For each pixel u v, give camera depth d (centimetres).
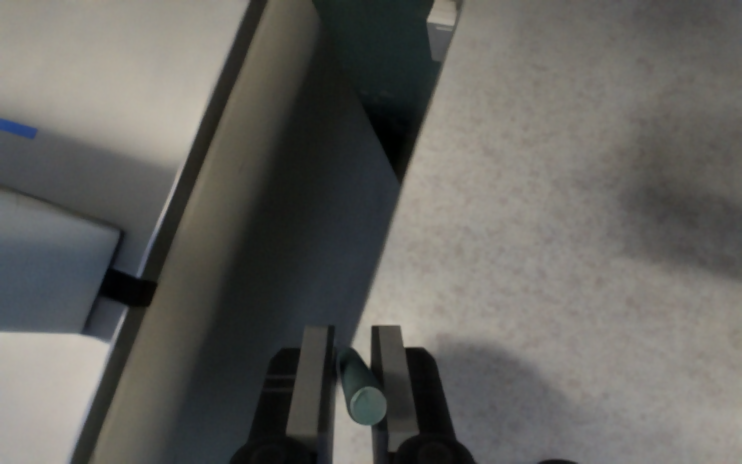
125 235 29.5
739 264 17.3
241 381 46.3
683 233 17.9
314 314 61.2
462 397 18.2
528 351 18.1
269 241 43.8
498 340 18.4
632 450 16.8
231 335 41.9
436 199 20.0
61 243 25.3
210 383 40.6
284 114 39.9
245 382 47.3
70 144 31.7
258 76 34.7
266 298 46.5
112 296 29.5
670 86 19.0
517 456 17.5
